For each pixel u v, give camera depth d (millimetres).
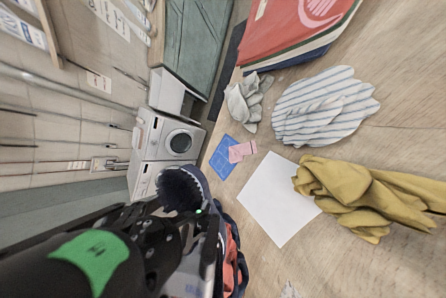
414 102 253
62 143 1481
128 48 1505
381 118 266
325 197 270
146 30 1564
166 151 1535
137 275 52
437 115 243
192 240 107
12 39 1192
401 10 281
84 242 51
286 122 332
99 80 1445
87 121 1505
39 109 1332
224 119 566
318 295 317
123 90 1582
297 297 341
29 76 1194
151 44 1479
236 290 363
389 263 260
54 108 1365
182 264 73
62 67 1278
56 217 1440
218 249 165
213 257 71
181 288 68
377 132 266
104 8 1360
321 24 270
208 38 1583
